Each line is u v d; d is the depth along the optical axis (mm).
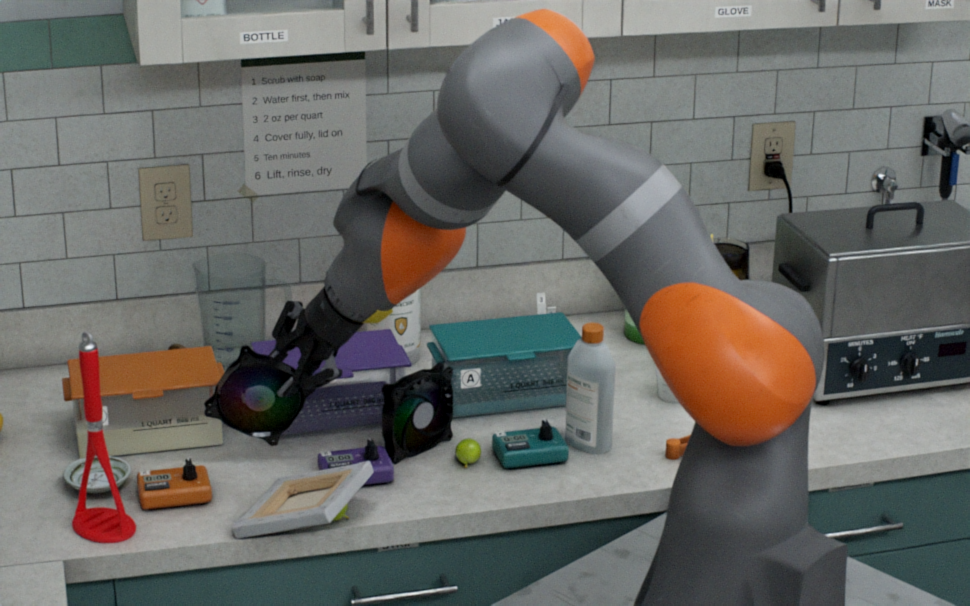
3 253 2774
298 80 2789
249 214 2855
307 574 2444
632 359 2895
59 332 2836
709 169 3035
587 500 2471
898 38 3032
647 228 1984
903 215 2798
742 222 3091
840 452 2596
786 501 2070
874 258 2650
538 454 2540
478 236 2973
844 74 3032
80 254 2807
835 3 2626
